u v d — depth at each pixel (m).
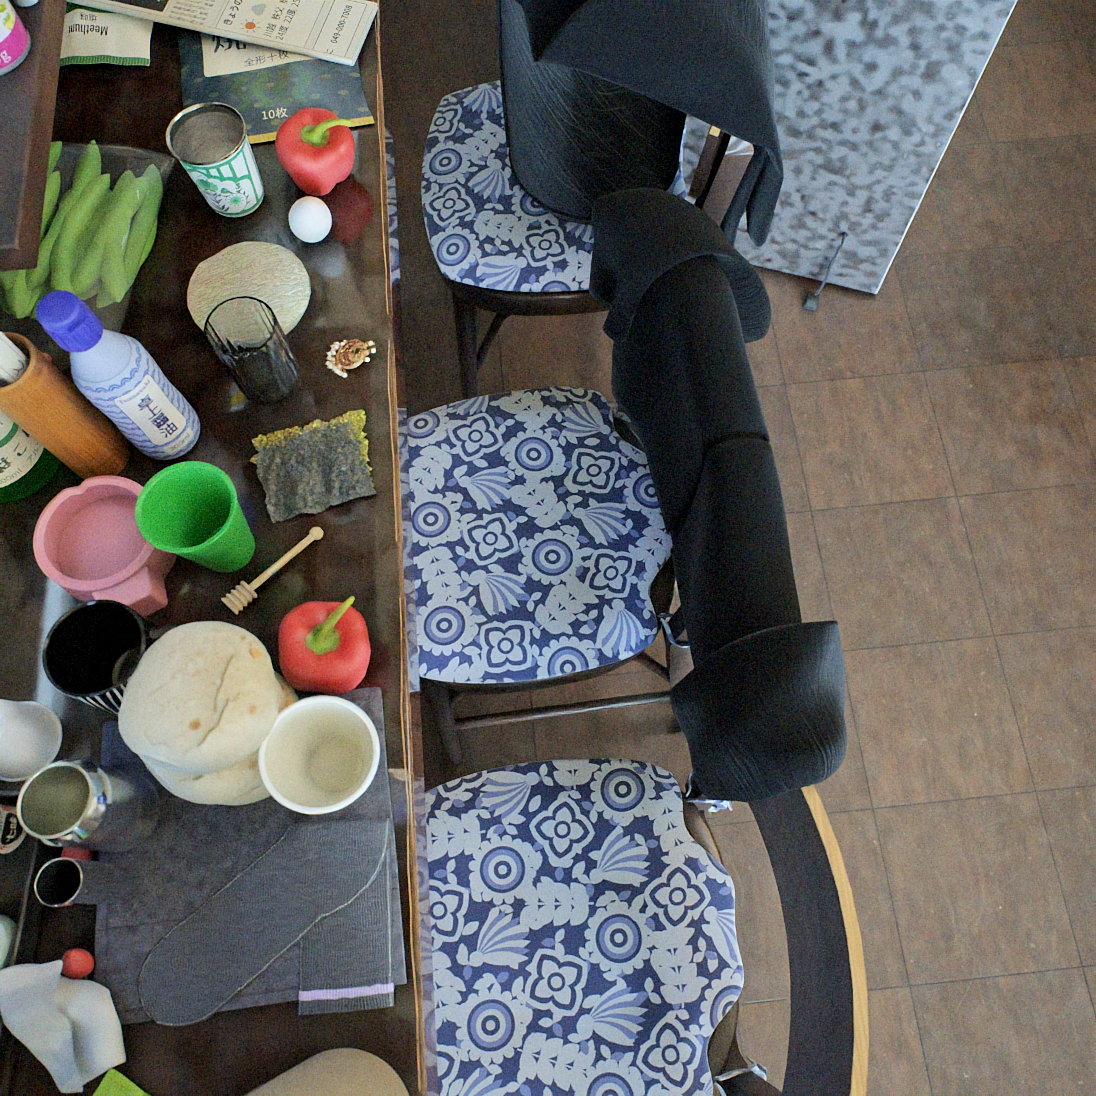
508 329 2.078
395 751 0.816
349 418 0.928
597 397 1.271
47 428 0.811
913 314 2.073
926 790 1.719
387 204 1.025
